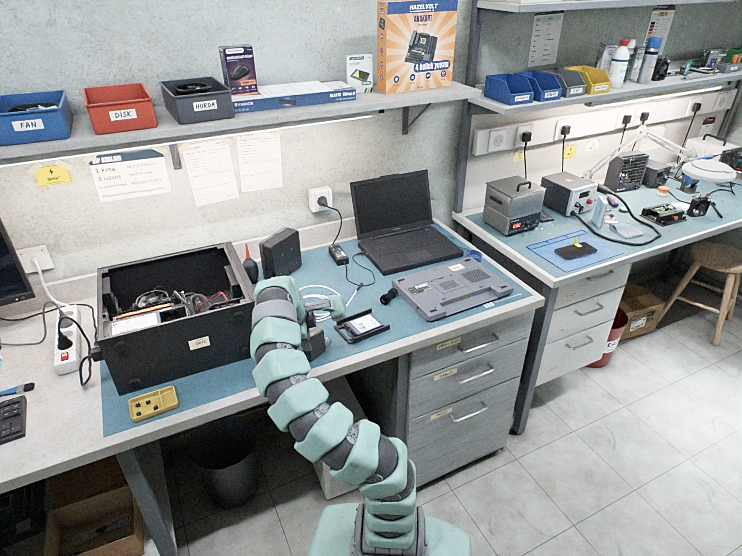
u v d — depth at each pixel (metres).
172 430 1.217
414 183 1.967
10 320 1.508
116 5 1.328
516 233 2.018
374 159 1.915
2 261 1.388
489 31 1.869
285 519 1.897
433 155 2.031
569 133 2.174
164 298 1.537
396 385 1.603
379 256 1.835
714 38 2.448
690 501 1.959
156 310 1.365
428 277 1.703
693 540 1.828
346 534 1.194
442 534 1.194
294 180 1.808
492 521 1.890
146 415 1.213
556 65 2.090
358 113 1.534
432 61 1.651
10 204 1.442
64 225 1.534
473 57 1.834
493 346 1.707
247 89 1.456
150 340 1.242
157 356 1.273
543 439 2.211
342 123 1.784
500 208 1.960
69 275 1.614
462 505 1.945
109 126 1.249
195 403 1.263
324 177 1.856
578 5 1.662
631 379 2.525
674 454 2.144
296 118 1.428
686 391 2.455
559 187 2.130
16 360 1.400
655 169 2.358
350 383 2.220
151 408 1.245
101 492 1.725
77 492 1.708
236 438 2.020
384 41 1.549
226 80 1.429
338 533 1.197
